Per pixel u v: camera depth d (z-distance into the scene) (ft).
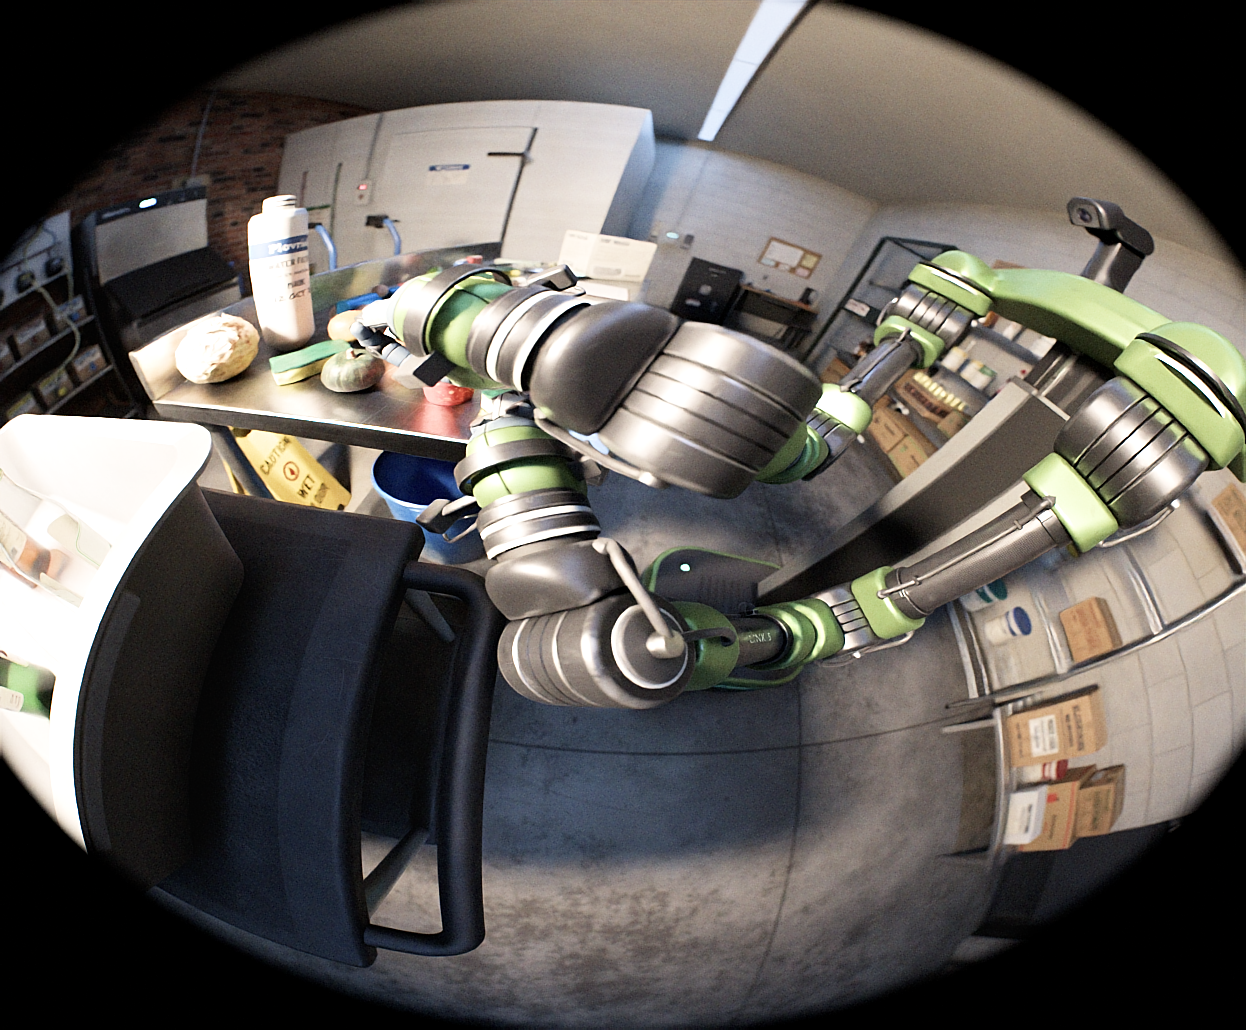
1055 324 0.698
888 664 3.912
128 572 0.220
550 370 0.421
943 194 4.249
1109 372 0.632
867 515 2.240
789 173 7.537
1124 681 1.564
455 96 2.968
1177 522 1.491
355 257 6.184
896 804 2.326
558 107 2.901
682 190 9.041
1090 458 0.483
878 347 1.395
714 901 1.387
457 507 0.748
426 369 0.483
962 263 0.933
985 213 3.655
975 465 1.436
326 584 0.678
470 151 3.806
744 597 3.310
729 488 0.473
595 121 3.330
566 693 0.477
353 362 1.017
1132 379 0.329
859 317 7.705
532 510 0.567
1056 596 3.385
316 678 0.527
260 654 0.512
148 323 2.223
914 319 1.307
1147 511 0.330
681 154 7.437
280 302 0.995
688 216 10.138
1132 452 0.352
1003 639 3.664
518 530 0.552
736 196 9.000
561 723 2.814
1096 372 0.699
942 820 2.011
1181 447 0.223
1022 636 3.432
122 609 0.198
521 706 2.855
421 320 0.414
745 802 2.408
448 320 0.434
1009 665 3.570
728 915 1.201
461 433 1.083
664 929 1.046
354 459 4.426
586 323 0.394
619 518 4.761
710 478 0.450
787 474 1.058
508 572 0.529
